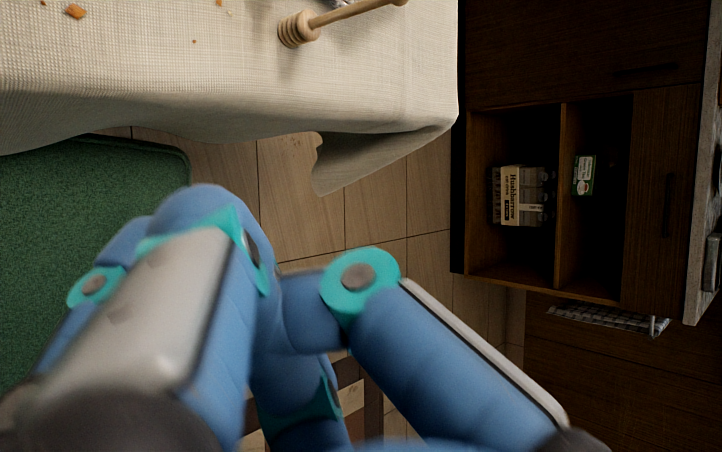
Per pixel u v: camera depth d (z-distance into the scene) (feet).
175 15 0.871
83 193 1.555
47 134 1.137
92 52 0.776
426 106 1.450
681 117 3.867
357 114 1.261
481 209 5.792
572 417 6.796
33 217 1.460
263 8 1.005
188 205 0.218
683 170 3.899
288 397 0.282
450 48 1.517
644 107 4.057
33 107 0.840
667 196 3.900
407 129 1.512
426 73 1.438
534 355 7.138
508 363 0.200
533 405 0.179
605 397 6.416
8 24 0.693
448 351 0.205
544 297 6.917
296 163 4.135
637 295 4.266
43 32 0.725
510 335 7.404
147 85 0.848
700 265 3.860
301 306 0.257
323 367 0.314
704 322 5.477
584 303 5.302
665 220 3.930
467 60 5.295
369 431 5.200
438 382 0.197
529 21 4.718
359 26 1.216
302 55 1.091
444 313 0.227
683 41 3.800
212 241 0.183
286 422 0.291
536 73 4.728
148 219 0.368
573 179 4.954
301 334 0.258
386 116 1.345
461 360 0.200
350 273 0.259
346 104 1.209
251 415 4.020
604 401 6.432
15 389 0.267
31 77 0.723
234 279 0.174
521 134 6.412
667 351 5.795
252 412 4.025
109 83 0.803
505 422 0.175
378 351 0.224
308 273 0.274
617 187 5.942
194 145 3.437
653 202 4.088
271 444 0.292
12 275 1.428
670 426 5.863
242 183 3.758
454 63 1.540
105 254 0.341
